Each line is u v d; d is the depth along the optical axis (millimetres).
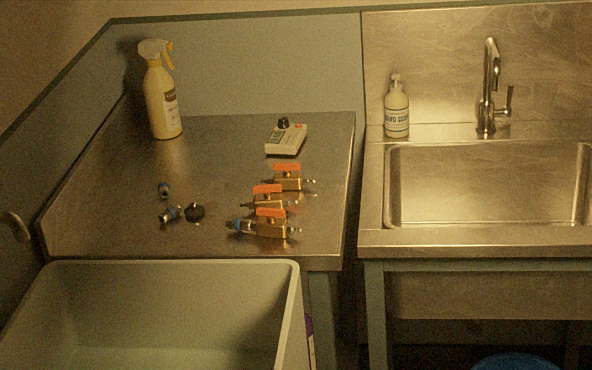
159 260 1501
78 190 1725
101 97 1943
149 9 1989
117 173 1858
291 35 1981
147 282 1520
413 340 2428
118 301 1553
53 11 1687
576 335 2267
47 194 1643
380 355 1767
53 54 1683
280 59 2017
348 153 1845
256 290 1500
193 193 1747
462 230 1605
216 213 1667
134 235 1621
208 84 2075
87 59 1862
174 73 2070
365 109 2060
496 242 1559
